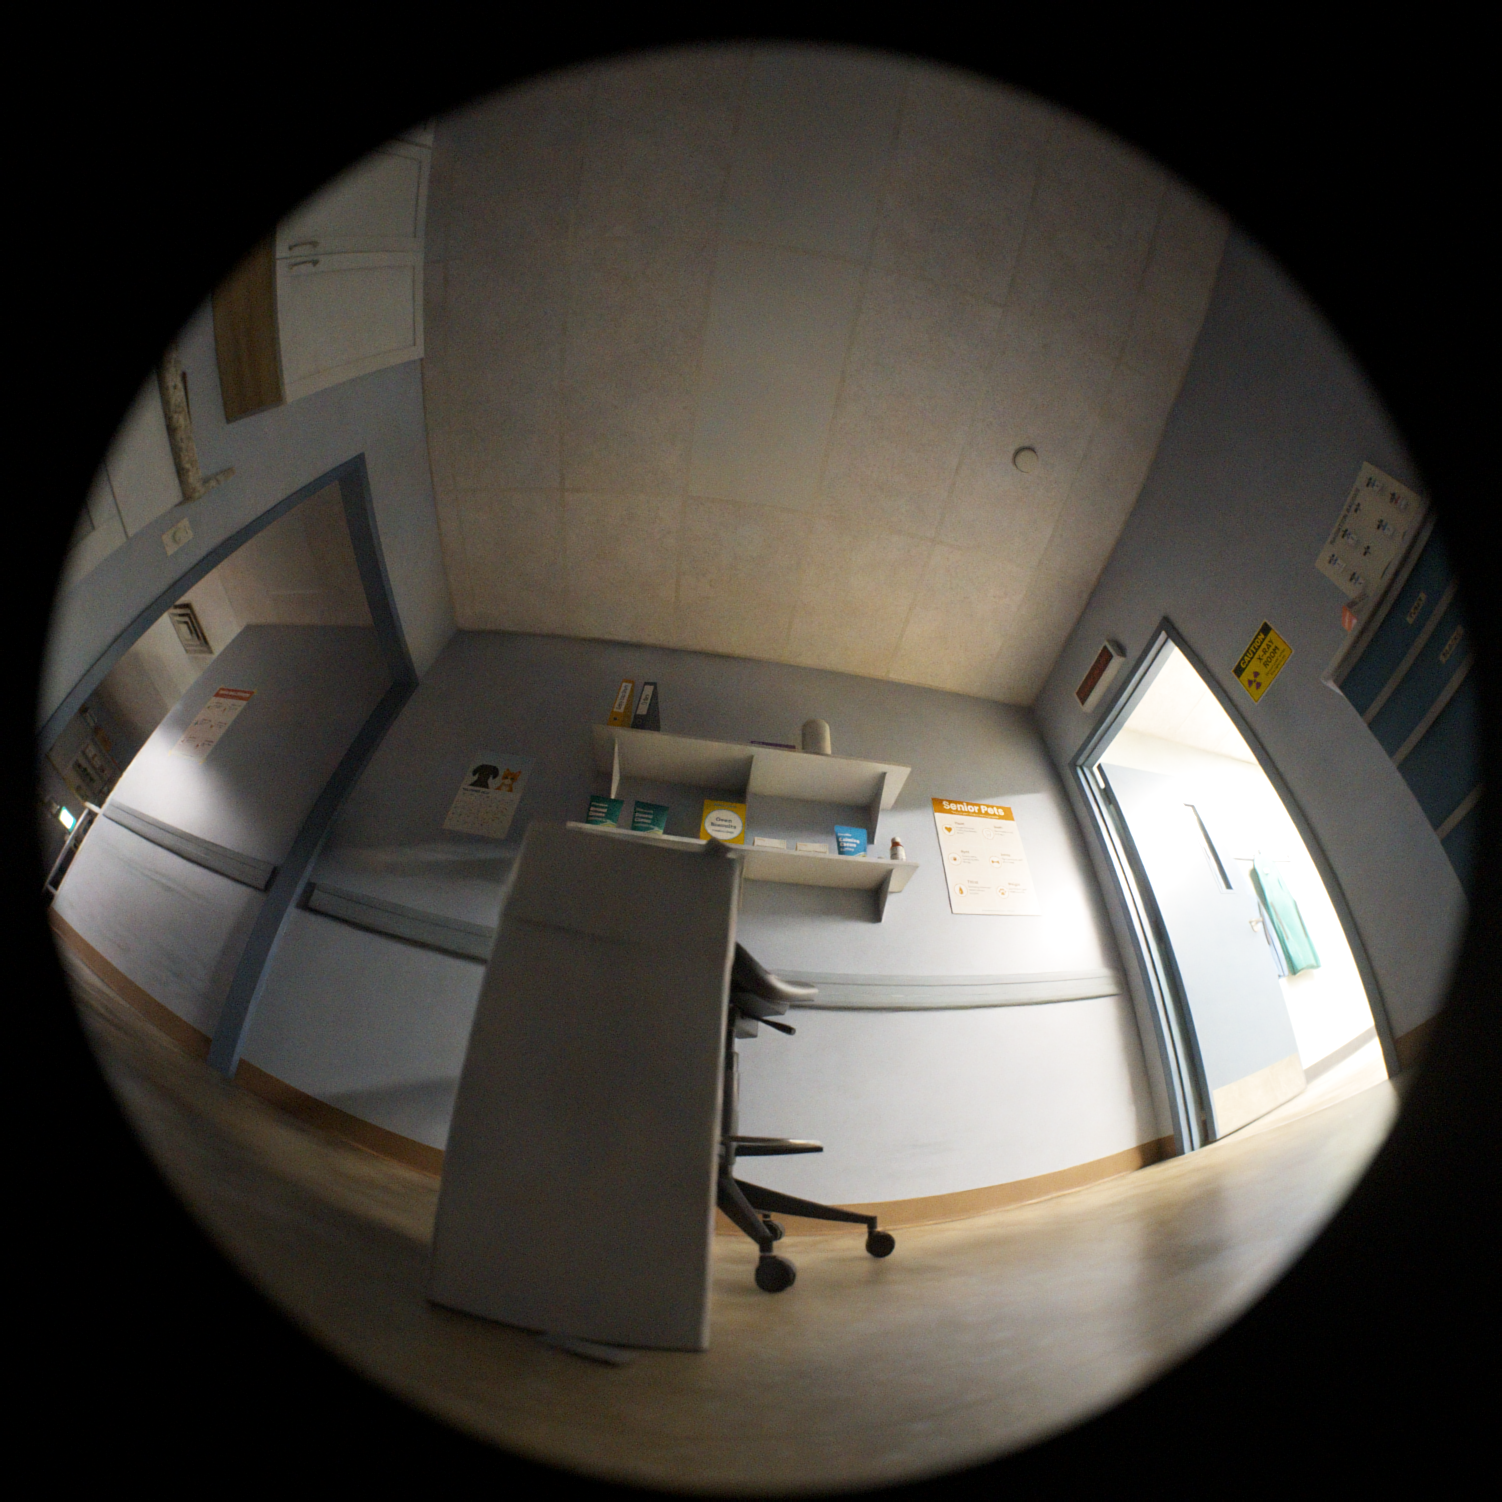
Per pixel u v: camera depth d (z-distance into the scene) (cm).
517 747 225.8
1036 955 191.4
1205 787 290.9
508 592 261.3
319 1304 15.9
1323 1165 32.2
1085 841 237.7
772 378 181.7
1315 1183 28.2
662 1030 56.1
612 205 119.8
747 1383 23.9
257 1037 113.0
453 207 106.1
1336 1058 146.8
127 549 56.3
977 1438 11.7
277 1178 40.0
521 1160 41.6
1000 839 230.7
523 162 96.7
